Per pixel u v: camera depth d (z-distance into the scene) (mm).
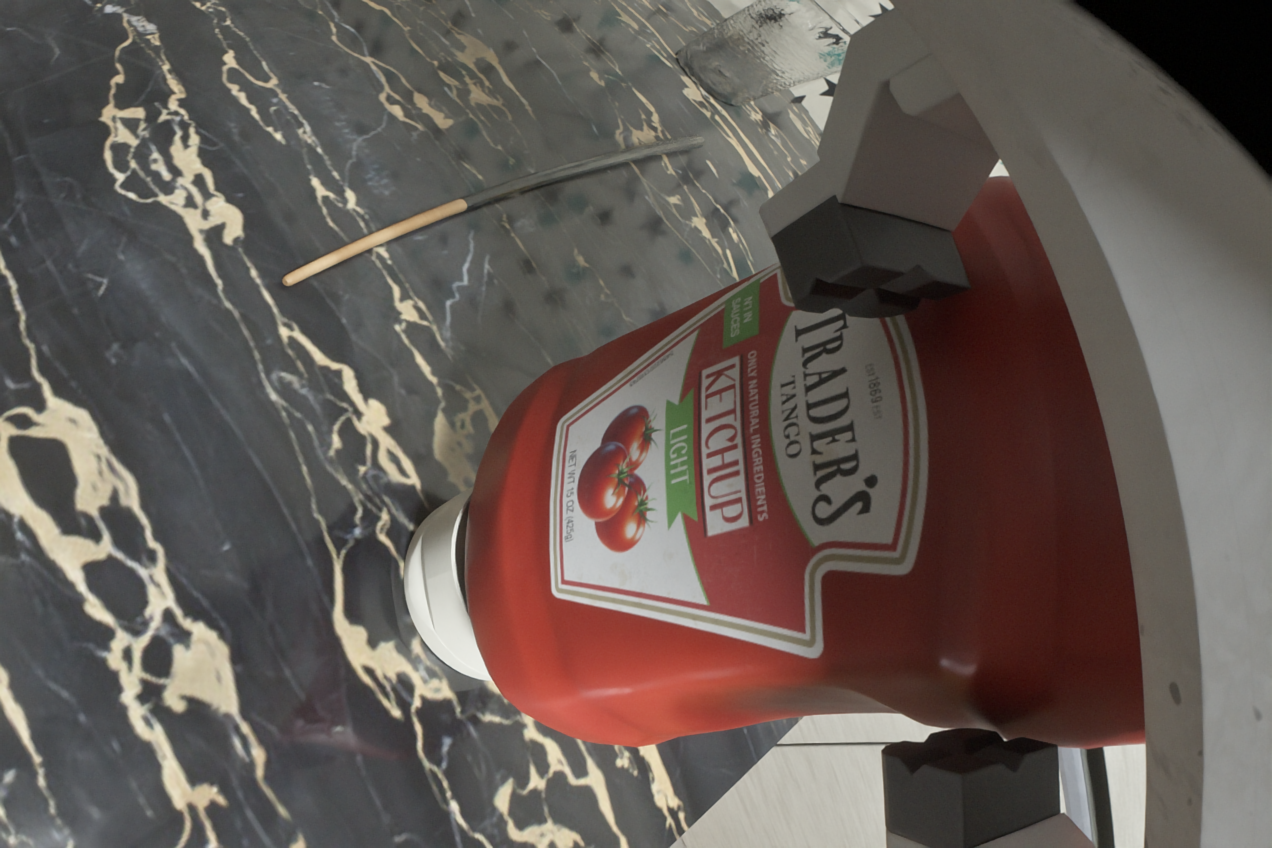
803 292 71
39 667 144
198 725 164
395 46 163
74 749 150
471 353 192
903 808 87
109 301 139
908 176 52
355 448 178
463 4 172
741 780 914
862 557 89
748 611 107
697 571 113
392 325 179
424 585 181
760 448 100
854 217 58
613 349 130
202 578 162
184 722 162
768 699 123
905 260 60
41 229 124
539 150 198
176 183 140
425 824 195
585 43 205
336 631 180
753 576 105
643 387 121
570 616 138
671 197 231
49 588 143
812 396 92
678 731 145
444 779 197
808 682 105
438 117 177
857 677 97
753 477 102
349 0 149
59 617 145
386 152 170
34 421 136
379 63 162
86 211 129
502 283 195
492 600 153
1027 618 71
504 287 196
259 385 163
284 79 147
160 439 152
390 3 157
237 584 166
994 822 78
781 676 107
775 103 277
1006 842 77
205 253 149
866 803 788
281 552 171
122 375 145
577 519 134
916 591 84
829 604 95
